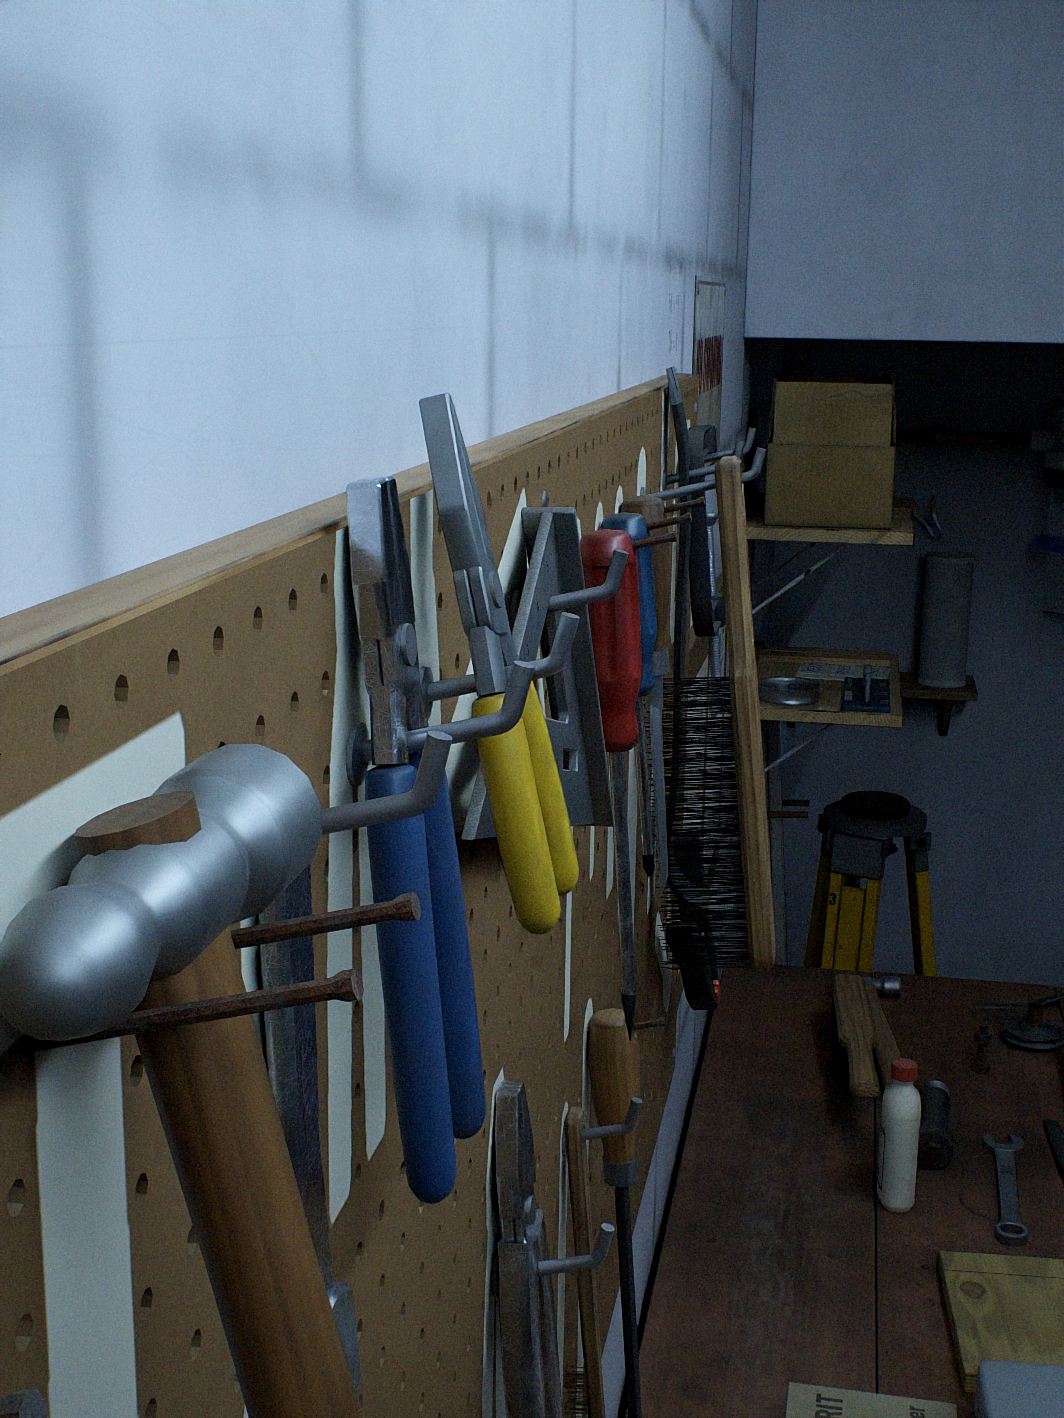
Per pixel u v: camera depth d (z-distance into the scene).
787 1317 1.596
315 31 0.496
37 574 0.346
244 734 0.396
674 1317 1.593
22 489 0.338
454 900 0.503
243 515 0.460
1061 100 2.154
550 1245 0.894
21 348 0.334
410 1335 0.593
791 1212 1.779
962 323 2.232
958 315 2.231
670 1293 1.631
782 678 2.525
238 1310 0.310
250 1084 0.308
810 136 2.216
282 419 0.487
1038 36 2.143
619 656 0.843
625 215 1.137
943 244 2.215
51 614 0.334
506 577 0.683
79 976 0.261
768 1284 1.648
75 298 0.356
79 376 0.359
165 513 0.408
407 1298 0.585
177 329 0.409
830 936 2.663
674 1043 1.552
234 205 0.441
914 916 2.727
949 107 2.179
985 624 3.463
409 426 0.624
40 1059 0.301
